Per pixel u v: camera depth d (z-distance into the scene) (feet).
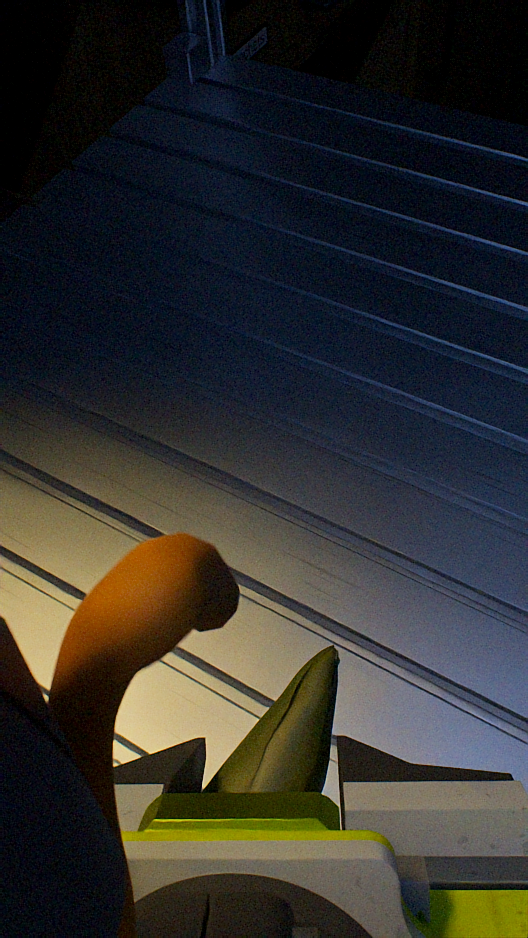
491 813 0.528
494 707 1.204
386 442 1.492
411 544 1.365
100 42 2.988
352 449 1.494
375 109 2.119
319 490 1.443
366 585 1.328
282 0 2.931
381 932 0.428
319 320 1.688
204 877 0.427
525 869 0.515
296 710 0.745
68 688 0.214
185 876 0.433
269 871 0.429
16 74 3.382
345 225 1.858
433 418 1.565
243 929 0.330
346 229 1.850
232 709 1.226
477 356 1.605
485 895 0.497
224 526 1.416
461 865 0.522
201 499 1.452
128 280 1.809
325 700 0.752
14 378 1.671
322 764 0.734
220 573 0.200
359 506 1.417
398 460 1.467
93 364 1.668
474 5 4.534
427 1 3.986
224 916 0.339
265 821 0.454
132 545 1.408
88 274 1.839
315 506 1.424
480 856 0.531
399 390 1.562
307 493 1.441
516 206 1.870
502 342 1.612
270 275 1.781
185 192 1.979
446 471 1.445
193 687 1.251
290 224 1.876
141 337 1.702
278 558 1.370
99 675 0.189
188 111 2.193
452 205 1.869
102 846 0.177
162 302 1.764
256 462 1.490
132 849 0.442
